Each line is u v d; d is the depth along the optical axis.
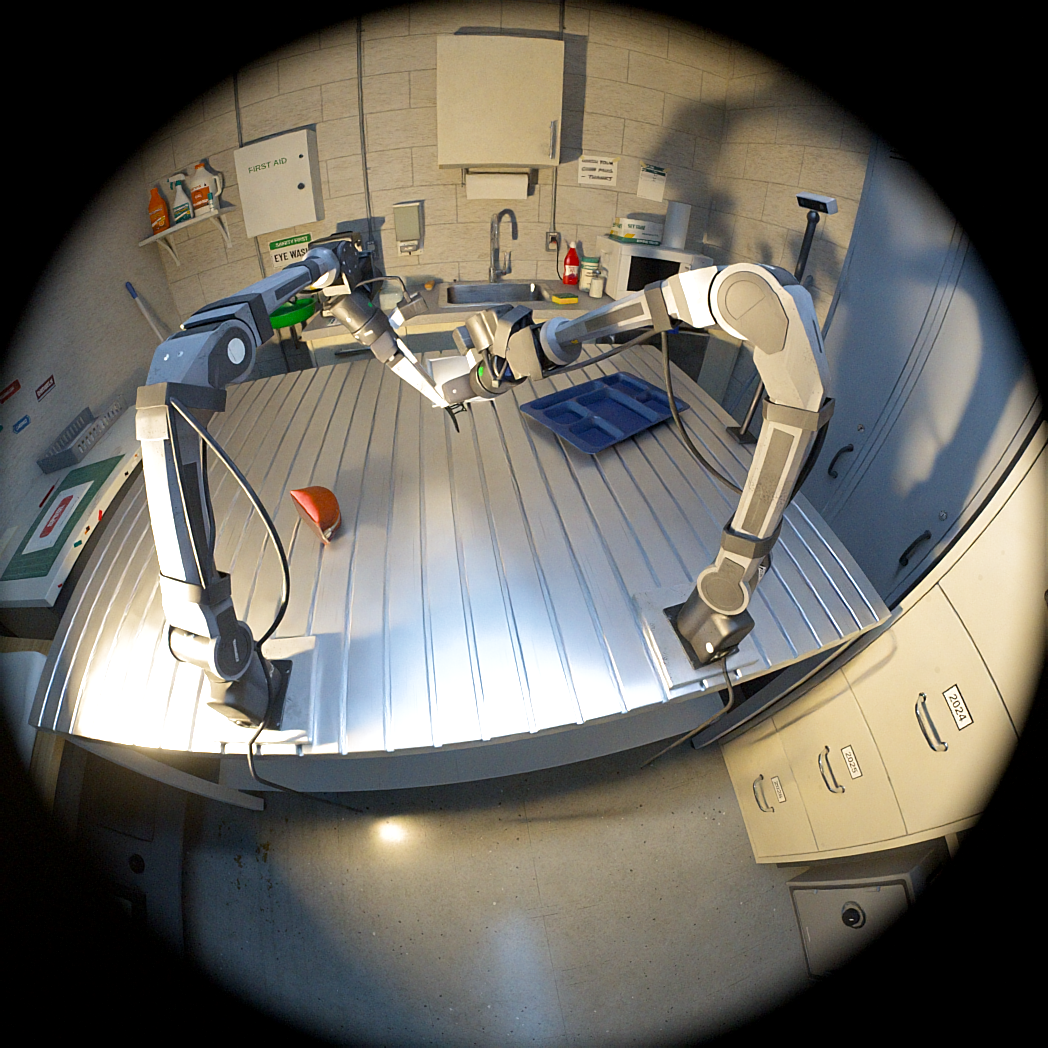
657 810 1.040
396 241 1.588
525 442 0.796
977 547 0.364
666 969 0.674
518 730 0.419
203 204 1.072
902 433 0.608
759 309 0.224
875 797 0.519
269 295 0.323
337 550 0.593
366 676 0.456
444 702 0.440
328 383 1.002
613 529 0.635
